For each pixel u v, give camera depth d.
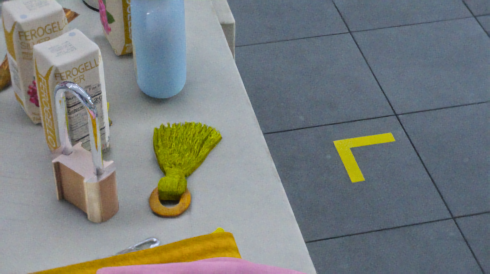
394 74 2.114
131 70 0.880
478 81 2.102
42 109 0.758
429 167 1.892
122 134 0.814
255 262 0.710
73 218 0.740
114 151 0.798
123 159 0.791
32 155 0.792
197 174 0.779
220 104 0.847
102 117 0.766
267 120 1.989
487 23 2.268
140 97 0.851
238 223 0.740
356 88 2.075
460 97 2.059
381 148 1.931
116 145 0.803
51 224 0.735
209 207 0.752
